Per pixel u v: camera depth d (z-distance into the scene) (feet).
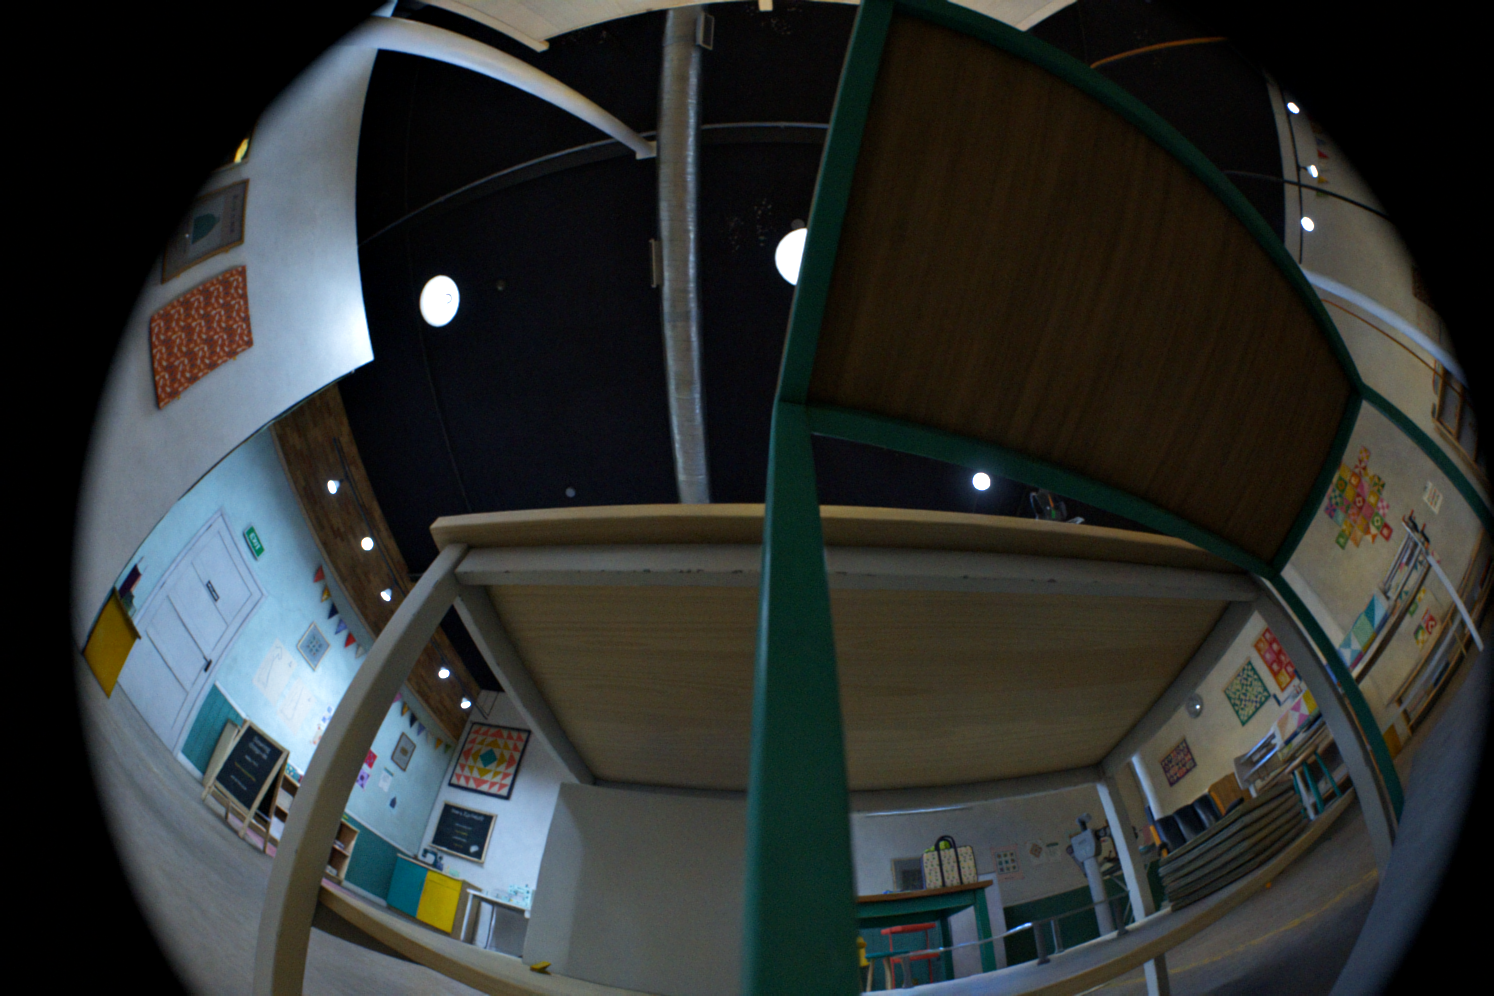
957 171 0.765
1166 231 0.717
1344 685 0.952
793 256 7.385
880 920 7.734
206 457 2.336
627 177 7.339
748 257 9.180
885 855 16.474
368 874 10.426
